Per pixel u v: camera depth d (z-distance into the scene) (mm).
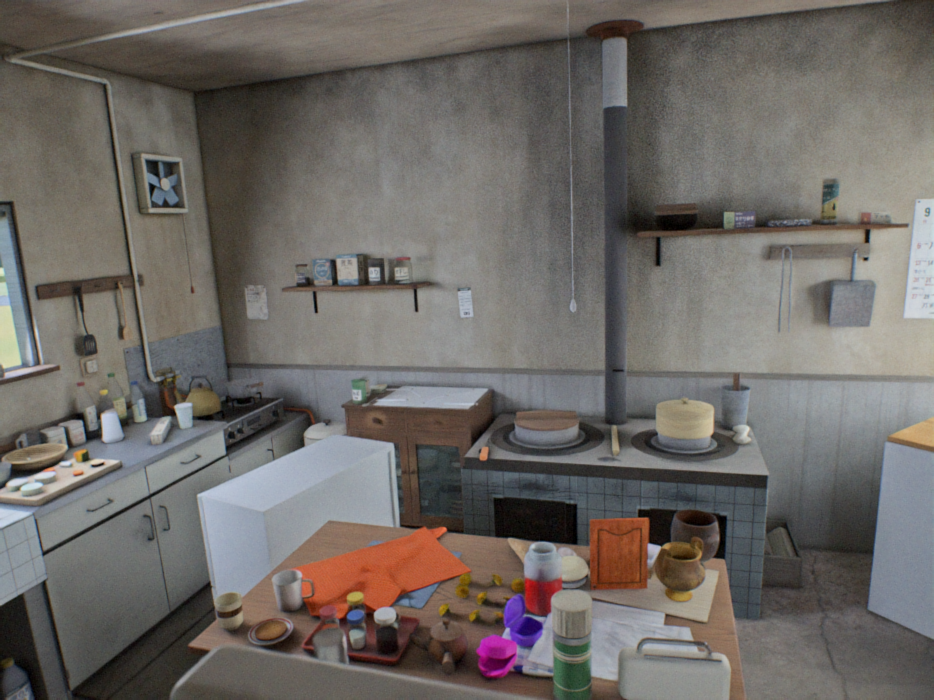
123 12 2354
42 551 2241
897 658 2377
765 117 2869
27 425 2767
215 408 3319
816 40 2744
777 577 2896
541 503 2834
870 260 2866
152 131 3421
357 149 3485
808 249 2919
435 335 3585
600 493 2756
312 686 334
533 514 2857
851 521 3133
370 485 2725
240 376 4045
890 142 2744
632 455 2816
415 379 3681
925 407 2926
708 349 3164
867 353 2952
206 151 3769
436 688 329
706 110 2935
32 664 2239
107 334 3171
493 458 2871
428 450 3527
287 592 1676
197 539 2987
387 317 3649
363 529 2153
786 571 2878
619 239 3051
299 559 1971
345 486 2582
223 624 1609
